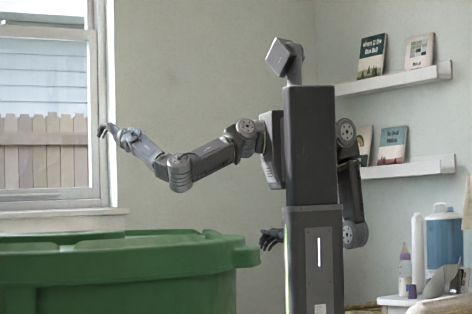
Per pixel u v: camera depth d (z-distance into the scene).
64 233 1.499
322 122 3.438
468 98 3.888
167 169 3.421
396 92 4.267
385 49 4.328
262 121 3.578
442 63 4.001
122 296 1.294
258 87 4.542
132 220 4.107
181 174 3.385
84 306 1.269
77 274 1.251
